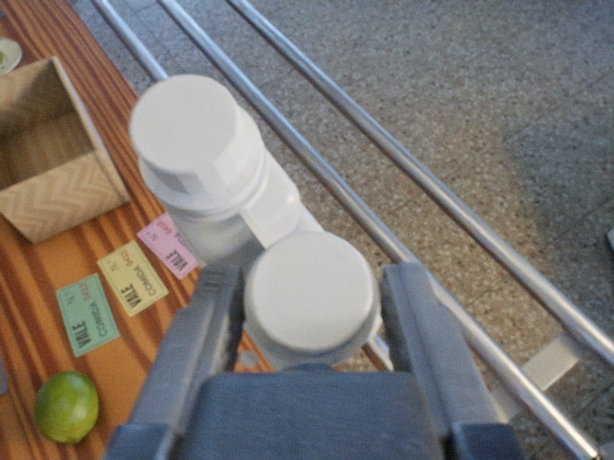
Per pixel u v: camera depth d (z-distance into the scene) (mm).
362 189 1744
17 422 494
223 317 107
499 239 685
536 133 1863
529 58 2089
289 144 800
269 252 112
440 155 1818
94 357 528
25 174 656
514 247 1603
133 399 503
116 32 966
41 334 544
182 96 123
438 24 2228
